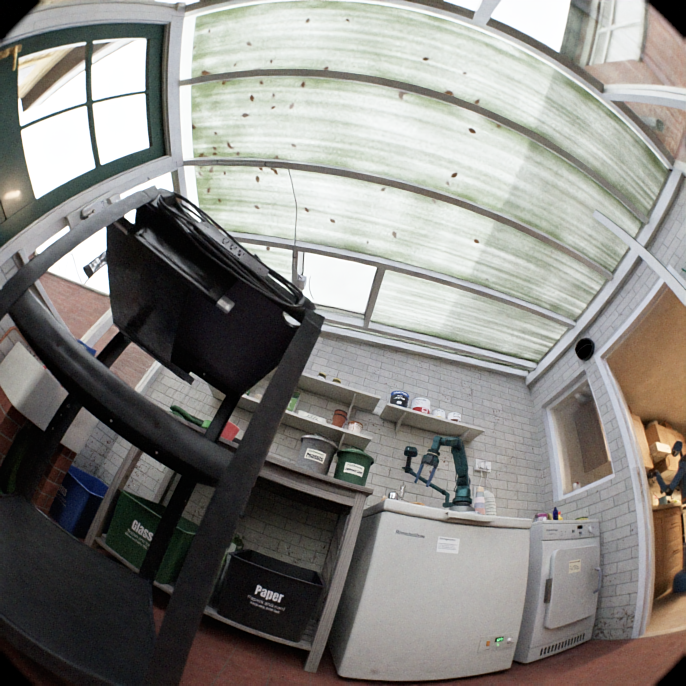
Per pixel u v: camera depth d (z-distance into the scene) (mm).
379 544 885
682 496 765
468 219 1508
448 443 1211
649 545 517
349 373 2170
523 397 2277
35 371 547
